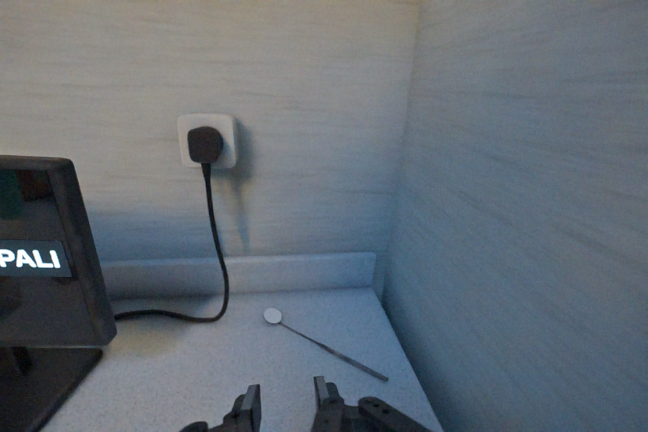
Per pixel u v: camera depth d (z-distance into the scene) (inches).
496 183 10.58
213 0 14.47
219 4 14.56
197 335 15.94
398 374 14.20
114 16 14.18
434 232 14.81
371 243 20.62
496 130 10.53
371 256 19.71
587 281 7.56
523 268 9.48
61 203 9.40
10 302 10.66
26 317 10.90
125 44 14.61
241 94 16.13
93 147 16.04
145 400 12.59
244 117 16.57
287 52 15.71
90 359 13.83
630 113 6.65
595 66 7.33
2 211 9.44
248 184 17.95
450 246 13.46
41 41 14.17
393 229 19.99
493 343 10.85
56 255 9.99
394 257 19.89
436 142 14.48
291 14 15.12
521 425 9.72
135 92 15.39
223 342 15.58
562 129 8.13
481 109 11.27
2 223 9.59
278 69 15.94
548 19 8.54
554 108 8.36
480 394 11.60
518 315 9.71
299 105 16.75
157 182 17.16
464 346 12.54
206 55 15.24
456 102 12.81
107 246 18.10
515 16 9.66
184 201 17.77
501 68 10.25
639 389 6.64
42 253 9.96
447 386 13.85
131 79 15.17
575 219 7.82
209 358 14.63
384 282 21.79
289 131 17.18
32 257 10.01
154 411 12.19
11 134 15.34
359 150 18.16
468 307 12.24
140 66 15.02
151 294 18.44
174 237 18.49
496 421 10.80
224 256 19.42
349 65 16.36
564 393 8.26
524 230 9.42
